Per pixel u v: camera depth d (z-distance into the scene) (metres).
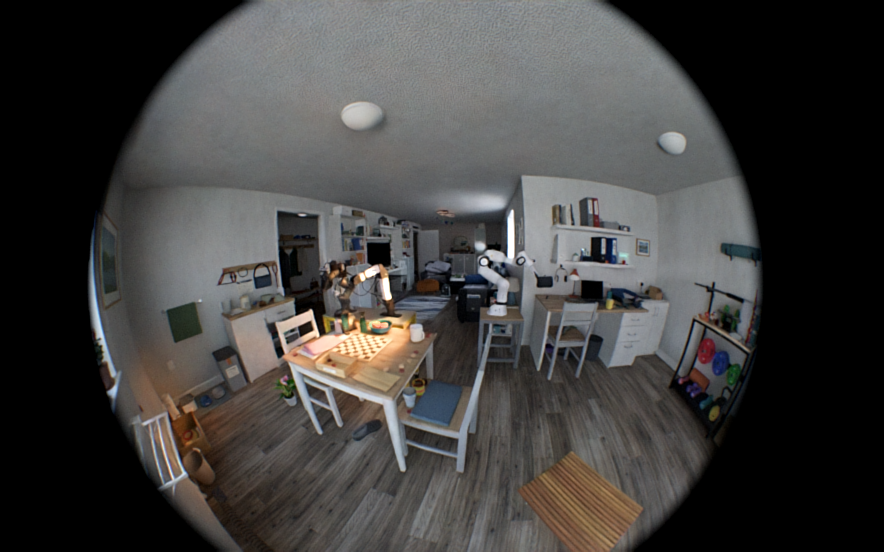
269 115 0.689
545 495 0.573
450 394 1.098
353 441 1.131
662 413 0.650
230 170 1.105
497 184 2.594
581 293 1.954
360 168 1.924
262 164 1.266
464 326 3.325
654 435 0.528
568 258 2.140
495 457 0.972
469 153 1.660
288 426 1.136
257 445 0.837
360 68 0.555
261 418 1.120
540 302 2.070
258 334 1.714
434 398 1.068
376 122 1.015
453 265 7.496
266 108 0.614
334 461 0.924
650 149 0.656
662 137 0.425
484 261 1.911
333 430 1.207
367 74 0.610
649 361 1.391
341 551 0.294
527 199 2.176
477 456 1.004
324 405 1.260
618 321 1.549
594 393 1.315
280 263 3.697
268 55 0.257
